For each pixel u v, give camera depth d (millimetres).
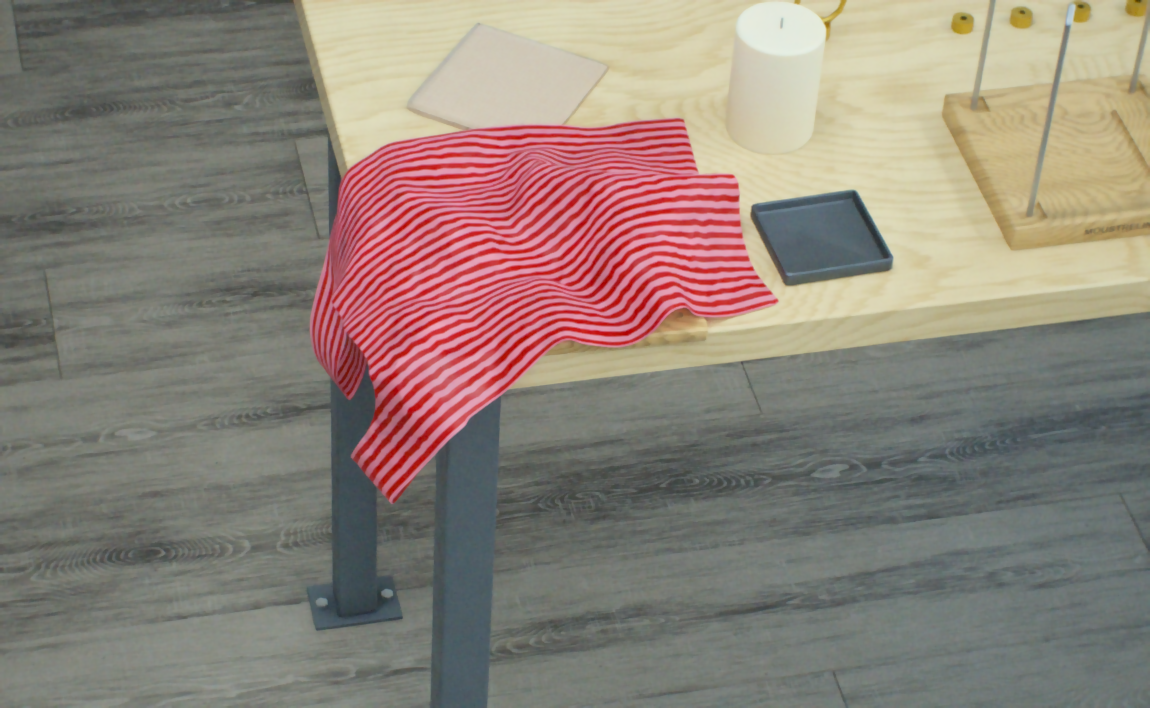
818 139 2275
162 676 2970
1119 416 3312
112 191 3521
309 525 3132
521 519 3153
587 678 2993
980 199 2231
